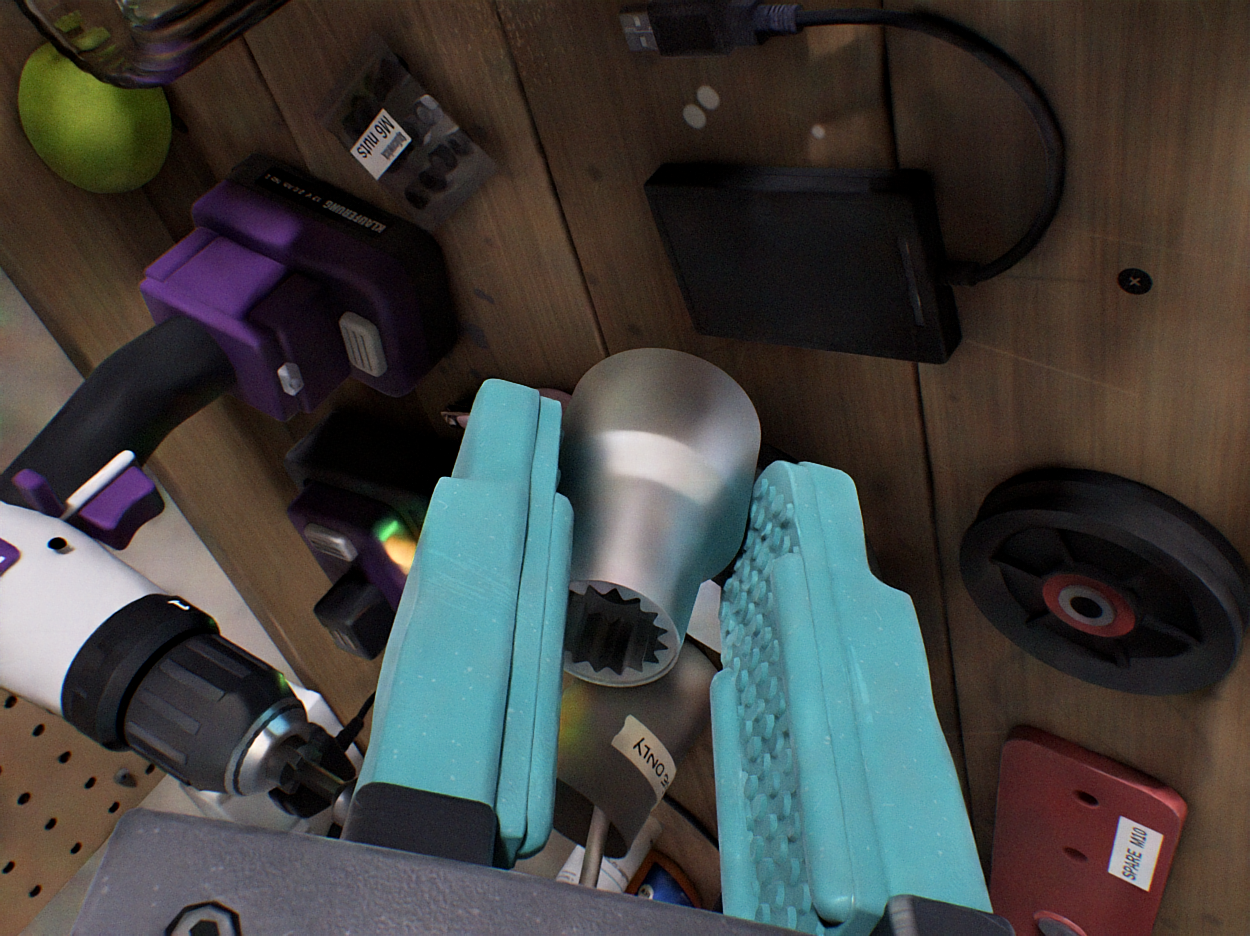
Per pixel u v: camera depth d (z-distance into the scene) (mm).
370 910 93
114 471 484
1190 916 575
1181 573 399
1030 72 333
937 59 345
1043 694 520
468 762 117
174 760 414
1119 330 374
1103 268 362
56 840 702
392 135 470
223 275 524
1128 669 449
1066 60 326
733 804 154
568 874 965
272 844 95
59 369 663
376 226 528
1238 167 322
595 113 430
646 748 629
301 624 808
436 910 95
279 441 757
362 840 107
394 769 114
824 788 130
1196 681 430
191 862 92
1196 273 348
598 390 182
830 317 416
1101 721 511
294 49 497
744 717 164
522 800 117
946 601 512
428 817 110
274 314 510
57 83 526
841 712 138
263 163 553
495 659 127
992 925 121
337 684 848
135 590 442
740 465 178
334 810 406
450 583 134
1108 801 533
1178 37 308
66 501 475
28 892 697
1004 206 365
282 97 524
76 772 701
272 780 417
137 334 664
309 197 539
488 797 115
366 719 881
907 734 138
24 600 433
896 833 127
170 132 567
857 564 159
